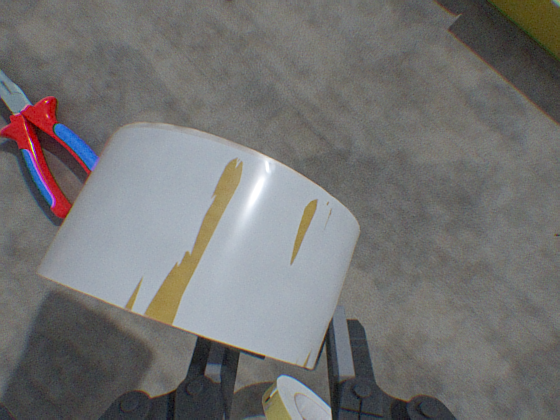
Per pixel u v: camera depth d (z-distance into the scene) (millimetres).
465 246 413
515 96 419
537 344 404
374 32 431
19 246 439
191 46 441
